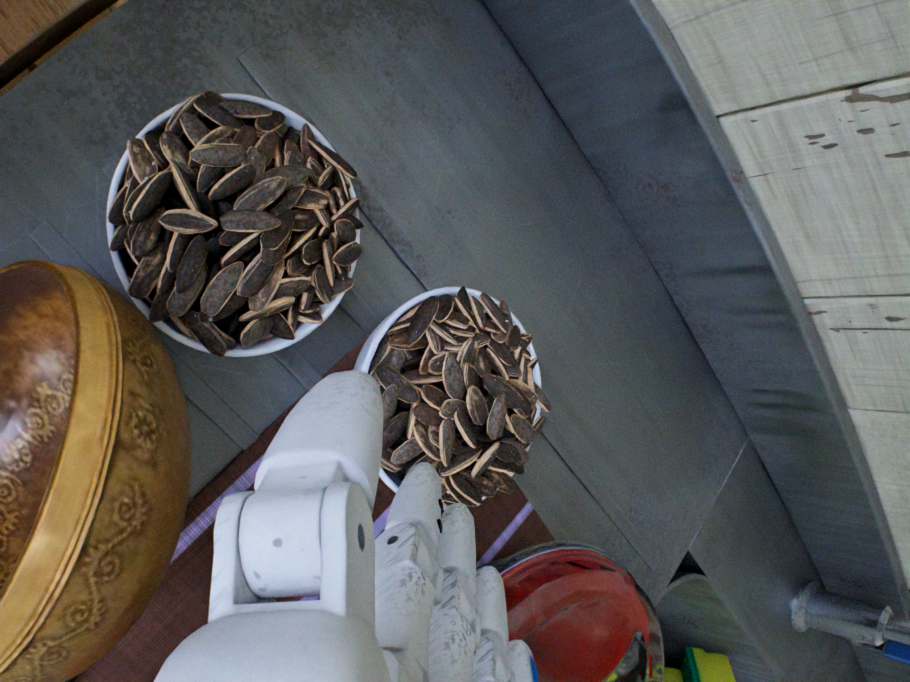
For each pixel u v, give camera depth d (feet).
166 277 0.748
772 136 1.112
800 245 1.248
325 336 1.061
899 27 0.821
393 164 1.121
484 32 1.222
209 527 0.954
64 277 0.570
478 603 0.607
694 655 1.993
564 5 1.110
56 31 0.850
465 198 1.204
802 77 0.990
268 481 0.249
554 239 1.325
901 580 1.783
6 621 0.436
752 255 1.274
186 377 0.934
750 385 1.572
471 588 0.576
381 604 0.448
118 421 0.506
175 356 0.925
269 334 0.868
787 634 1.941
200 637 0.185
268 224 0.757
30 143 0.808
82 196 0.852
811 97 1.014
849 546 1.796
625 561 1.469
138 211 0.705
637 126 1.220
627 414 1.455
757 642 1.832
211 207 0.745
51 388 0.771
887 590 1.830
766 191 1.209
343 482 0.235
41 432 0.773
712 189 1.219
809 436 1.564
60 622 0.462
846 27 0.878
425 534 0.537
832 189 1.108
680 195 1.281
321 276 0.846
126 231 0.739
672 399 1.543
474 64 1.210
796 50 0.962
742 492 1.732
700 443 1.612
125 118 0.879
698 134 1.146
